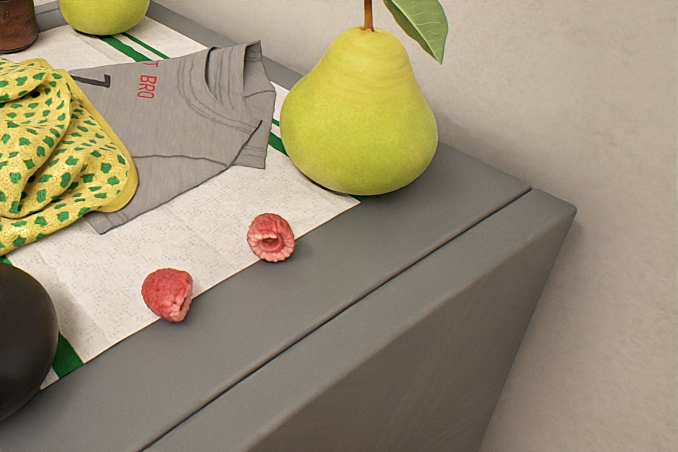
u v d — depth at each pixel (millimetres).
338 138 308
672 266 322
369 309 273
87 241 309
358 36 310
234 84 429
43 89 392
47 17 551
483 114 372
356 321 268
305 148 321
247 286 284
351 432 278
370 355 256
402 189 341
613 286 346
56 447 225
